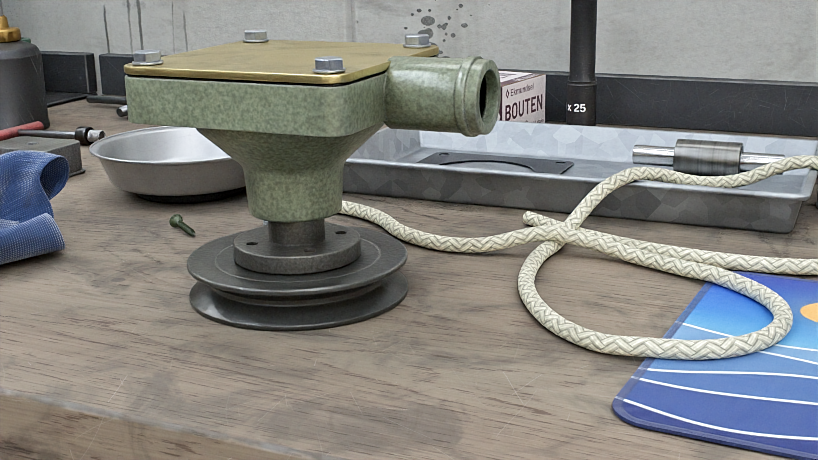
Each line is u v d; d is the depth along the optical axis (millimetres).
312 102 509
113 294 621
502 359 520
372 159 817
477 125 532
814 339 531
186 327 569
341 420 460
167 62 561
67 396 488
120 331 565
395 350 533
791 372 493
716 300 587
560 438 441
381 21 1188
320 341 547
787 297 589
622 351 514
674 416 452
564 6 1101
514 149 955
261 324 561
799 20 1013
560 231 670
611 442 436
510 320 570
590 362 515
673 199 732
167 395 487
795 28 1017
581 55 1033
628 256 652
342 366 516
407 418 461
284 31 1241
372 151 904
